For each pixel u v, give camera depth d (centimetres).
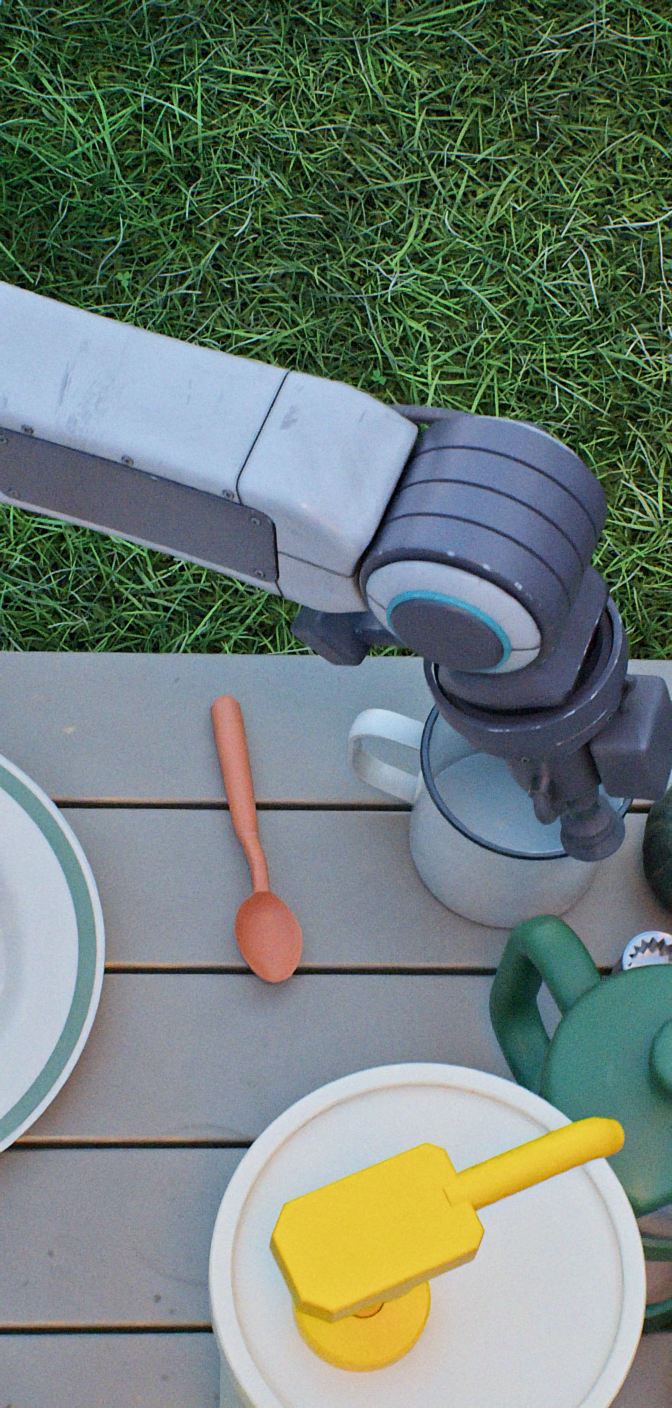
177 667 123.3
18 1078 112.6
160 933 117.7
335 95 225.8
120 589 202.8
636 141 225.2
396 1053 116.2
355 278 218.5
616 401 213.9
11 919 116.4
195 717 122.3
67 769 120.7
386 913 119.0
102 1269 111.2
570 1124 81.3
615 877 120.6
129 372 91.2
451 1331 86.9
